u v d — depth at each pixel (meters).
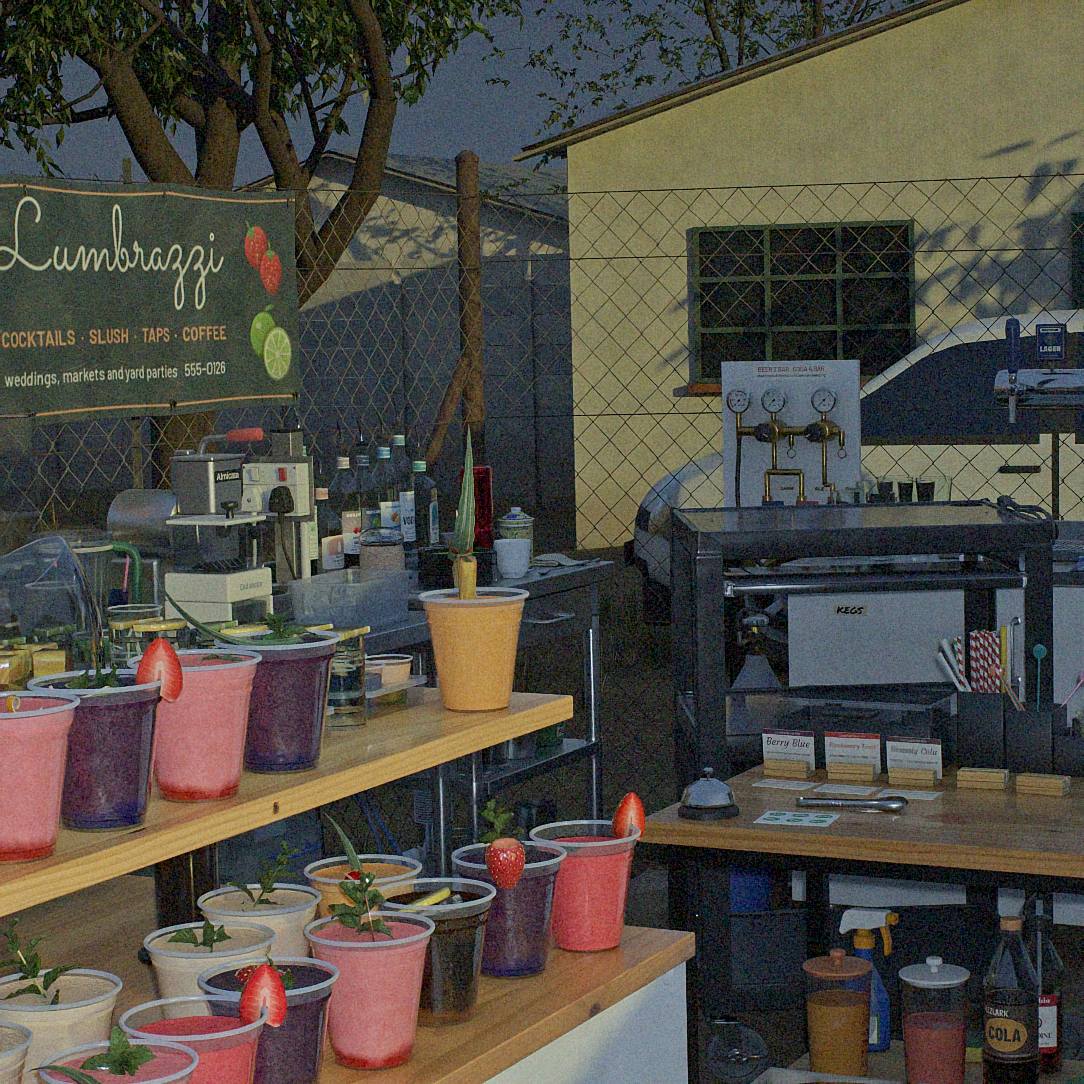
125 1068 1.440
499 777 5.366
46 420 4.902
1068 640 5.185
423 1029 1.830
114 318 5.080
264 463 5.232
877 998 3.825
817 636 5.446
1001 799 3.490
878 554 4.541
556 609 5.561
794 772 3.693
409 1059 1.756
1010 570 4.599
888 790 3.571
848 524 4.666
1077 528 5.790
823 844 3.286
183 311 5.309
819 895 3.902
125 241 5.112
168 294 5.260
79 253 4.972
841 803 3.455
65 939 2.126
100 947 2.096
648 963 2.015
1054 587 5.189
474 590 2.096
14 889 1.467
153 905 2.244
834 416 5.931
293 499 5.176
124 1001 1.925
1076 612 5.171
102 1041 1.482
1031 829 3.284
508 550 5.467
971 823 3.333
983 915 5.099
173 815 1.651
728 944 4.598
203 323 5.368
